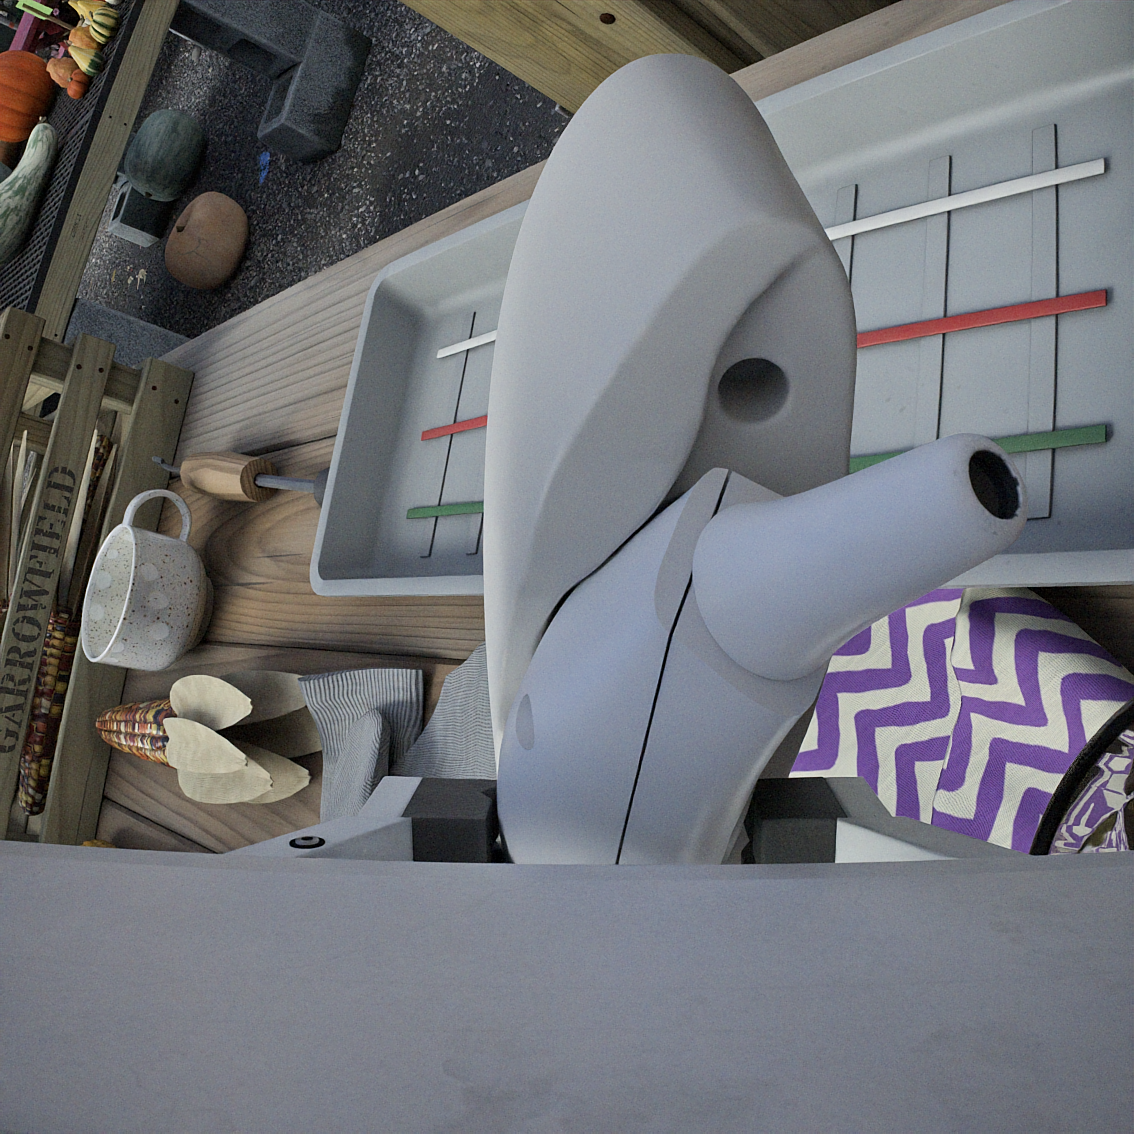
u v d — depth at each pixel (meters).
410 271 0.530
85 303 2.560
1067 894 0.067
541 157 2.146
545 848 0.103
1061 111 0.300
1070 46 0.283
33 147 2.702
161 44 2.619
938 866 0.075
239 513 0.697
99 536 0.850
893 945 0.062
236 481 0.642
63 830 0.751
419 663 0.492
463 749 0.439
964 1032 0.052
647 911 0.068
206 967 0.061
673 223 0.086
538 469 0.093
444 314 0.548
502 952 0.063
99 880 0.073
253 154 3.616
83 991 0.057
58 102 3.156
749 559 0.074
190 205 3.334
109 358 0.792
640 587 0.080
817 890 0.071
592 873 0.076
